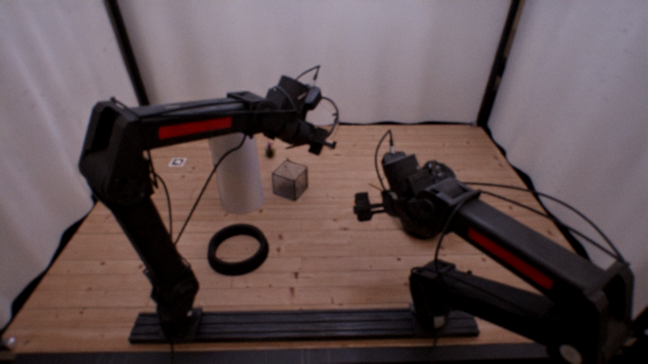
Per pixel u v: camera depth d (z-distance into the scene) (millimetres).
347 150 1258
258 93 1332
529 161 1134
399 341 707
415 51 1243
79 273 830
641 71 722
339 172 1154
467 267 854
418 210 574
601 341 386
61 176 897
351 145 1284
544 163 1054
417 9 1163
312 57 1239
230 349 694
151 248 546
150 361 674
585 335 392
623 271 404
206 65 1244
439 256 880
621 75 764
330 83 1303
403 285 812
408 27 1204
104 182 440
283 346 697
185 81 1295
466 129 1383
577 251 1096
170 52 1224
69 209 939
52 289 795
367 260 869
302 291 797
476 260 871
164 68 1247
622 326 419
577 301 387
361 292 797
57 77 893
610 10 811
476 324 715
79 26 987
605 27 826
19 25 781
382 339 710
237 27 1177
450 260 870
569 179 932
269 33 1206
